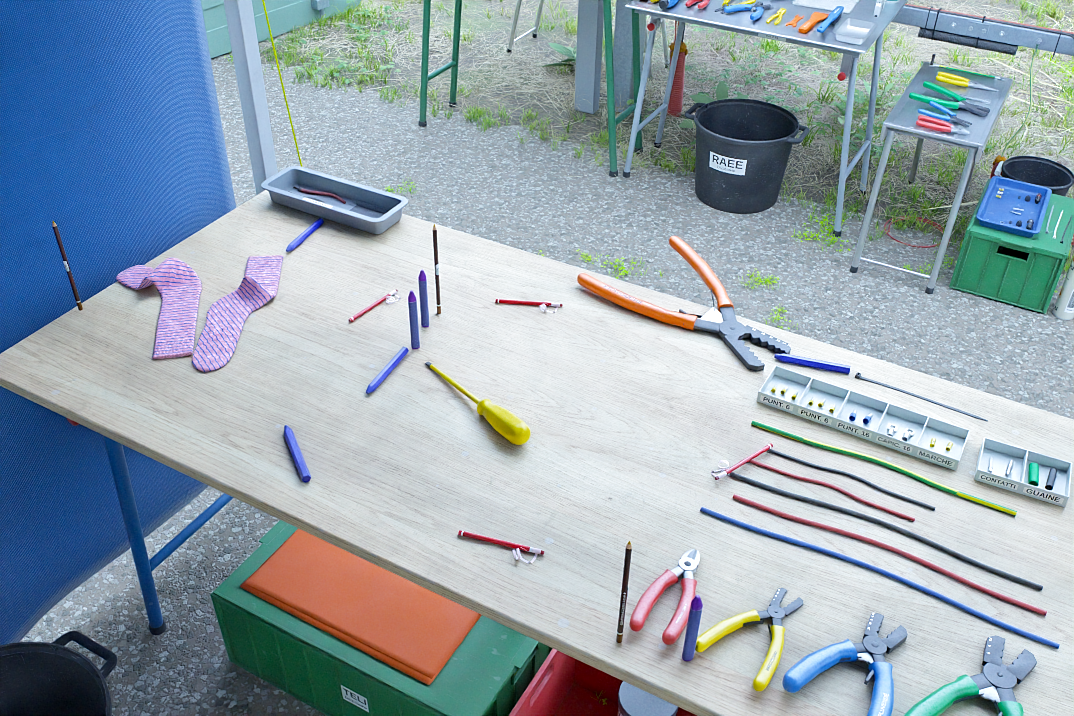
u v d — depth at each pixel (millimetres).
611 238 3491
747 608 1239
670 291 3234
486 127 4127
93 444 2036
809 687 1151
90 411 1515
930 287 3232
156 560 2052
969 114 3162
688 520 1356
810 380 1566
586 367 1617
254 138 2153
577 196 3727
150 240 1960
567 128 4141
